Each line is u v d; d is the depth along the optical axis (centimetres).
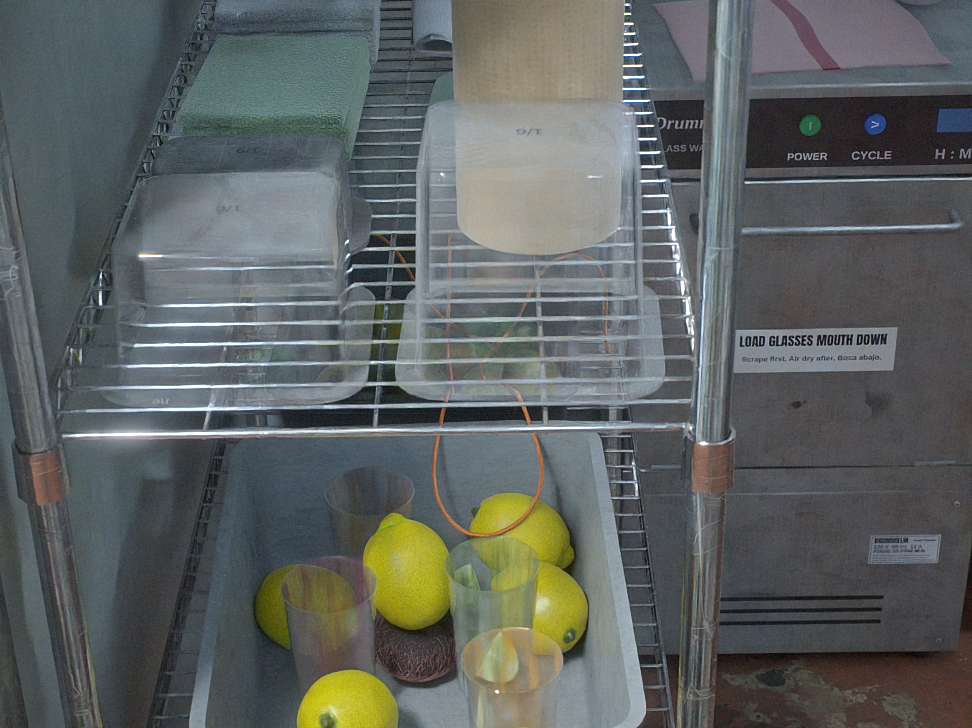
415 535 149.6
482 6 125.8
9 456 117.6
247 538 157.6
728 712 239.8
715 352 108.3
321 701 137.9
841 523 234.5
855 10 225.1
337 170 133.5
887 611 241.6
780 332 220.1
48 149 129.1
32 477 112.3
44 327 127.1
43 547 115.5
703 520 114.5
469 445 164.7
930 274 216.2
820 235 208.7
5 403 116.8
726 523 234.5
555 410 170.6
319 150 135.0
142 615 159.8
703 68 209.2
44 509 114.0
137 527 158.2
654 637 163.0
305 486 165.8
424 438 164.2
